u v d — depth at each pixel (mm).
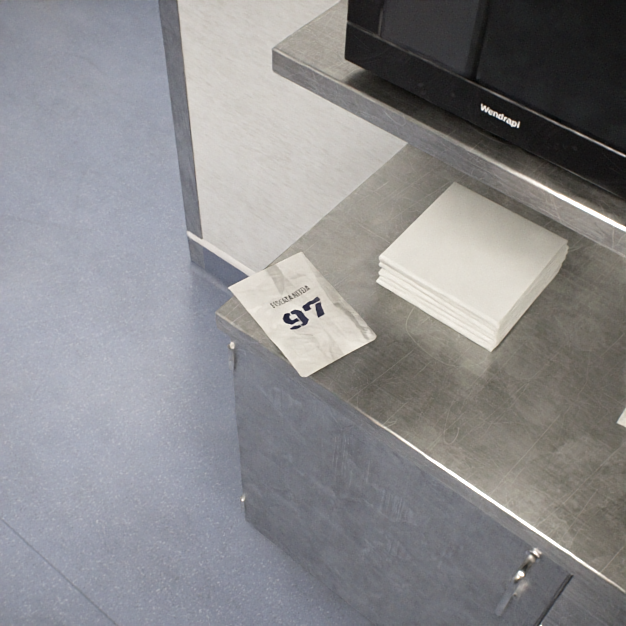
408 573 1461
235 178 2086
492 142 899
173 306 2413
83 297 2424
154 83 3028
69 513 2022
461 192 1335
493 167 886
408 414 1160
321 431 1336
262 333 1237
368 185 1434
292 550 1775
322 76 967
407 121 925
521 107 841
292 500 1599
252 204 2109
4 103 2937
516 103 843
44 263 2498
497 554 1215
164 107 2948
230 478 2090
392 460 1243
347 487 1403
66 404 2205
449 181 1445
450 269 1235
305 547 1713
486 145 896
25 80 3018
